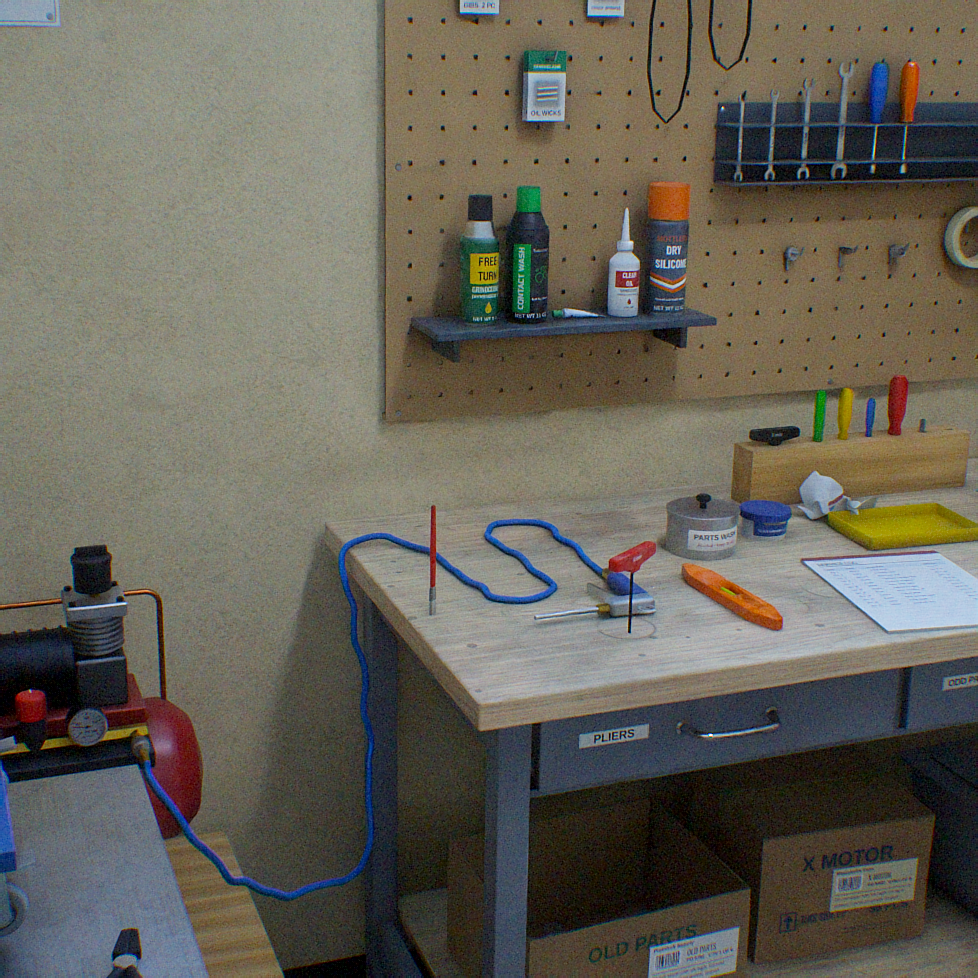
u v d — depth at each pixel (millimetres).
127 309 2216
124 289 2207
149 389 2259
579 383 2484
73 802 1527
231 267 2253
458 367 2401
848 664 1944
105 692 2077
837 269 2599
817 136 2513
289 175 2247
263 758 2489
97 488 2272
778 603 2086
